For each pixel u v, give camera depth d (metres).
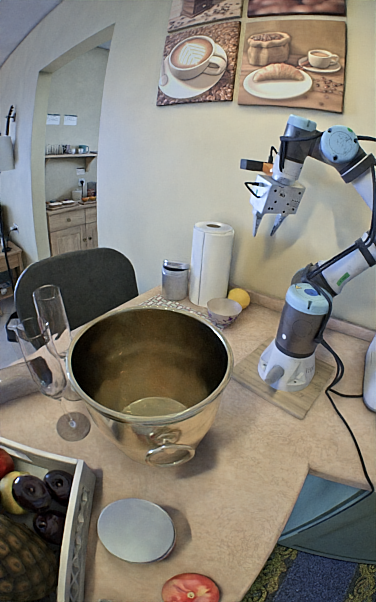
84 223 2.171
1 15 0.738
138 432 0.219
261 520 0.231
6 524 0.093
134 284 0.921
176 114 0.773
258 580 0.431
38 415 0.336
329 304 0.419
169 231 0.935
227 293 0.863
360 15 0.384
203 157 0.776
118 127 0.919
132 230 1.037
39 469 0.238
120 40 0.778
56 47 1.006
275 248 0.750
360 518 0.328
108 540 0.143
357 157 0.345
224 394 0.471
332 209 0.632
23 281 0.624
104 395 0.356
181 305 0.767
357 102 0.502
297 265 0.730
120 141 0.934
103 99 0.919
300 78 0.537
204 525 0.222
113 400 0.377
